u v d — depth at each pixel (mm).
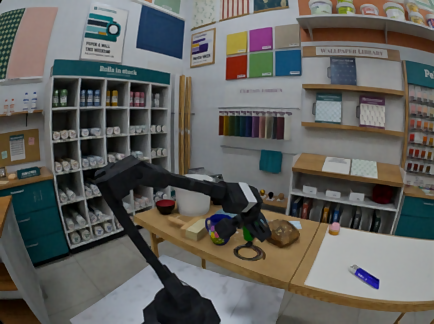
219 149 3202
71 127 1813
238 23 2690
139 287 569
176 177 383
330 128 2252
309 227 1040
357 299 493
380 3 1515
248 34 2640
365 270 630
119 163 354
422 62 1419
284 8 2271
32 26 1213
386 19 1364
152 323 385
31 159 1641
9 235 653
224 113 2744
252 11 2531
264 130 2632
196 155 3480
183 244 908
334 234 932
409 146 1717
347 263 698
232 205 440
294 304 1340
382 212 1985
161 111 2685
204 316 458
